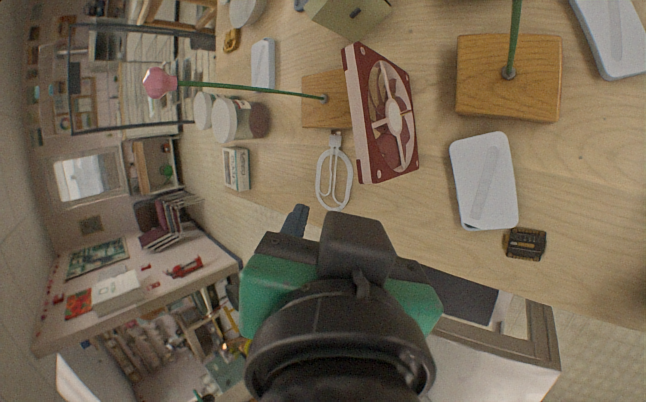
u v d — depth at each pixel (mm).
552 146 166
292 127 395
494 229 212
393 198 302
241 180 514
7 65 891
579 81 131
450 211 254
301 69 347
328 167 363
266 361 54
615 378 448
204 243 2851
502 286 228
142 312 1672
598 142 133
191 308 4144
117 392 2197
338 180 357
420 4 205
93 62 1804
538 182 183
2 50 715
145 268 2156
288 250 90
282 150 428
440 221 265
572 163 155
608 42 91
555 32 130
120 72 2014
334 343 50
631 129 106
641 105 92
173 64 1516
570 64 131
